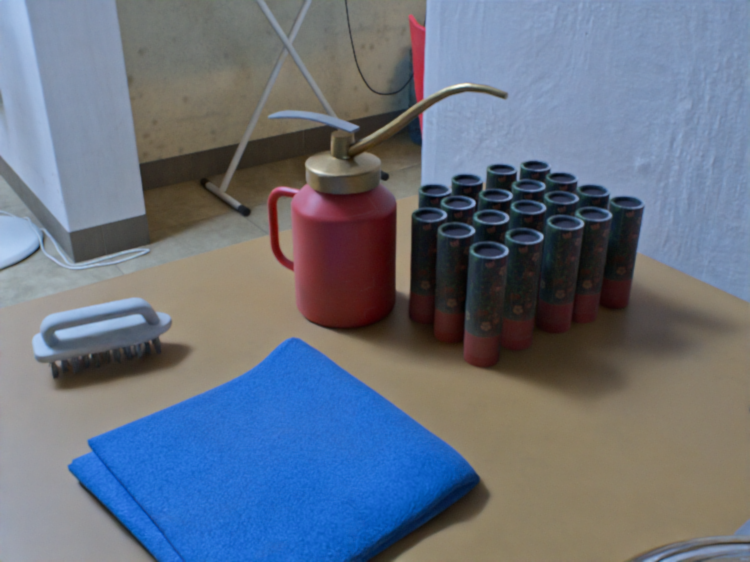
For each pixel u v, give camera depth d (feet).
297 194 1.806
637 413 1.568
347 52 10.348
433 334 1.816
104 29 7.242
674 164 2.030
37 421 1.551
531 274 1.676
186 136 9.569
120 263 7.936
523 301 1.702
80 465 1.396
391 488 1.329
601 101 2.163
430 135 2.799
